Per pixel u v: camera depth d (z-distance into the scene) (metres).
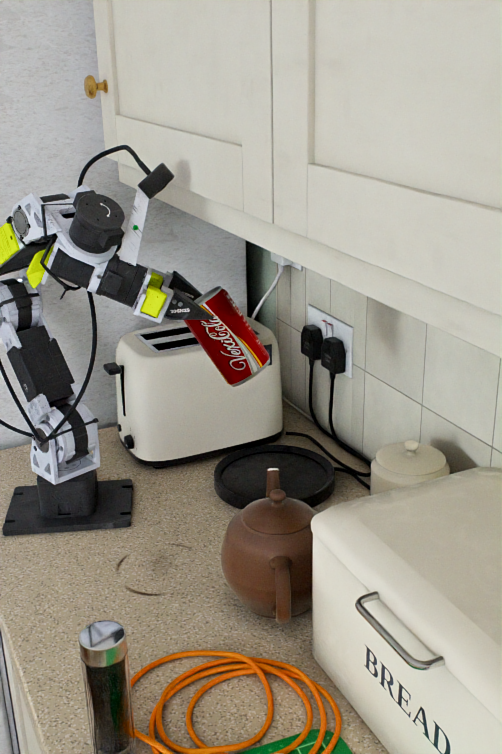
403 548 0.845
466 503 0.922
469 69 0.590
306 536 1.007
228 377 1.116
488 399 1.103
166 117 1.131
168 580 1.118
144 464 1.401
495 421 1.098
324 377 1.497
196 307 1.062
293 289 1.543
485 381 1.102
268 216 0.893
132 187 1.478
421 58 0.635
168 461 1.396
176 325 1.480
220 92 0.964
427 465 1.120
